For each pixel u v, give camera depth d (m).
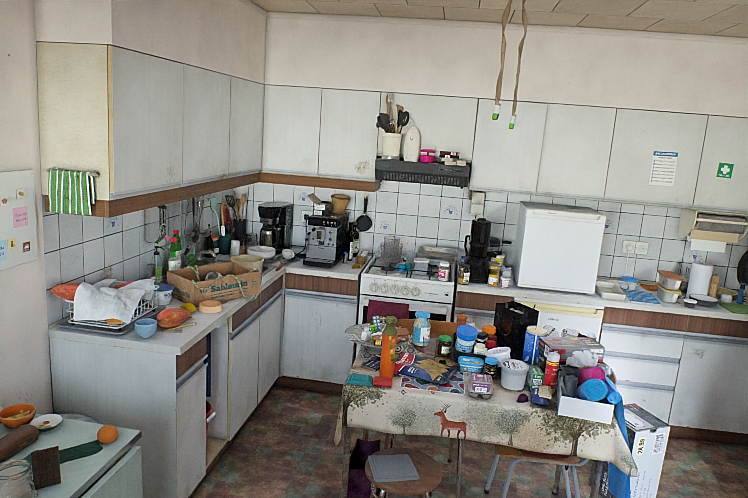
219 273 3.052
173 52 2.544
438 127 3.657
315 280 3.696
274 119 3.797
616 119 3.497
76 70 2.127
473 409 2.231
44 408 2.379
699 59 3.365
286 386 3.925
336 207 3.984
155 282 3.020
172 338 2.371
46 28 2.113
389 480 2.215
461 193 4.034
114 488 1.727
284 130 3.801
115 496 1.736
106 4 2.063
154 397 2.347
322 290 3.702
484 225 3.548
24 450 1.748
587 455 2.192
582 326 3.504
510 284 3.640
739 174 3.455
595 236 3.449
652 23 3.159
